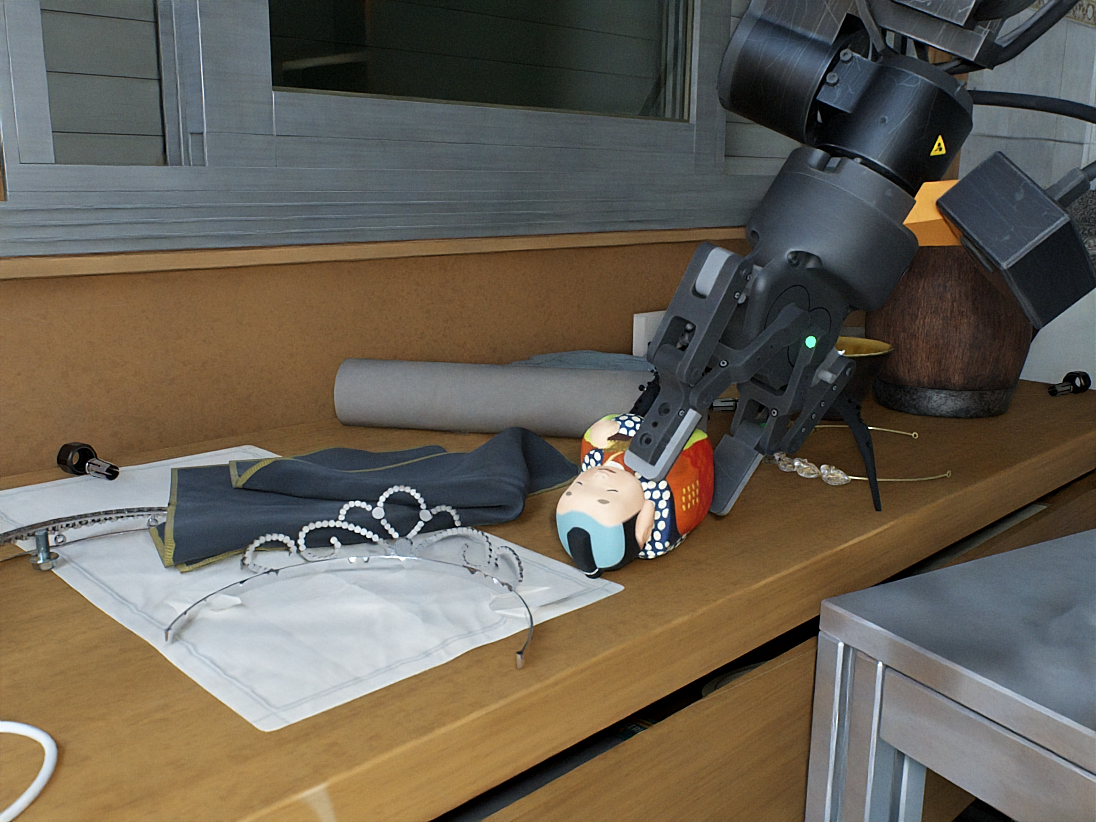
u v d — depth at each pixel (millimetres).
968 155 1571
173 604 446
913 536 597
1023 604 490
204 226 734
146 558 506
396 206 847
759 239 473
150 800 313
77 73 810
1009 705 406
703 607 459
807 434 535
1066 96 1800
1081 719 385
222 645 414
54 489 614
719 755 492
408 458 683
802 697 540
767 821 536
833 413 806
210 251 734
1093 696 403
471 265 918
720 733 489
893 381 844
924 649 442
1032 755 402
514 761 385
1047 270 418
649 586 481
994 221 413
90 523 527
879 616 474
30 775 325
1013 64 1629
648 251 1085
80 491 611
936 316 805
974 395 818
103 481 631
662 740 456
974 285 797
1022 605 488
